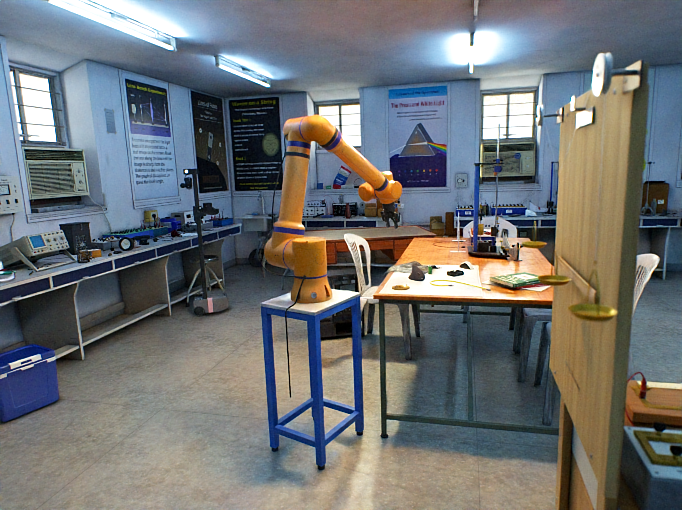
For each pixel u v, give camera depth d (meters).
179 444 2.455
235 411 2.776
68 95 4.444
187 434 2.547
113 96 4.686
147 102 5.179
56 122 4.476
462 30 3.822
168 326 4.379
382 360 2.372
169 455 2.362
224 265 6.889
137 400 2.953
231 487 2.106
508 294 2.229
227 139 6.917
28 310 3.670
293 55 4.460
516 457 2.252
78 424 2.689
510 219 5.693
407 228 5.093
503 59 4.931
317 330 2.088
